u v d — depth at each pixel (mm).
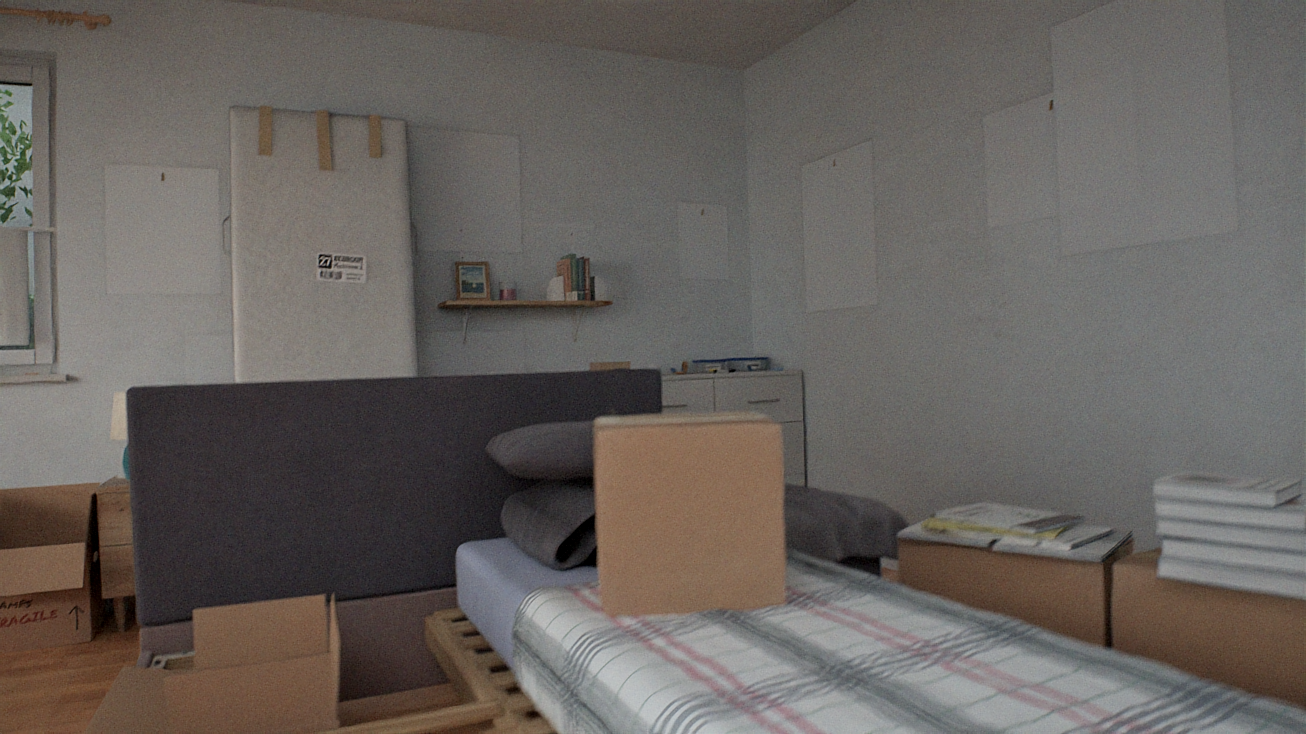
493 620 1861
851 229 3686
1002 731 971
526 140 3909
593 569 1893
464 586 2128
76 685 2354
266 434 2085
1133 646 1607
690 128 4299
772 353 4292
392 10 3523
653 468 1489
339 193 3324
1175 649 1535
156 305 3225
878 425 3565
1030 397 2840
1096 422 2608
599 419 1663
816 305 3938
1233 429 2215
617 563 1486
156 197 3226
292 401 2114
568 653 1388
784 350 4193
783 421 3977
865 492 3656
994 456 2992
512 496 2207
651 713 1104
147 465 1965
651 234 4194
